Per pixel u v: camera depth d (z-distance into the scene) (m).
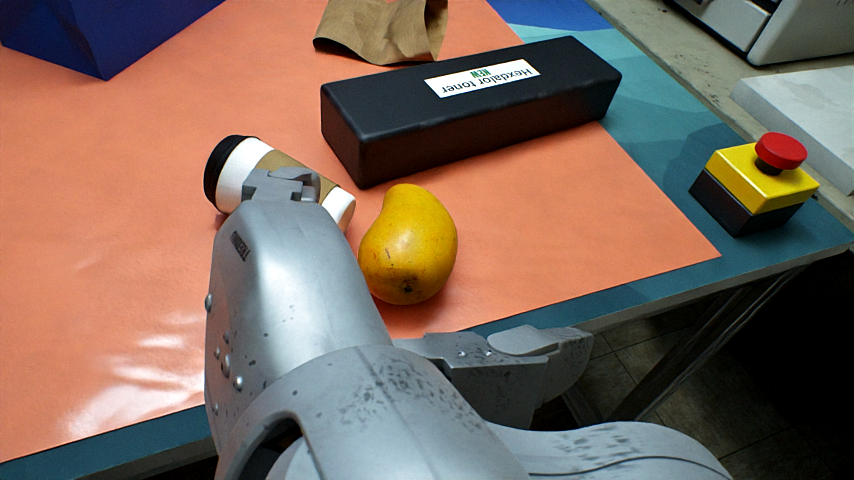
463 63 0.541
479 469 0.088
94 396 0.336
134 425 0.329
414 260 0.367
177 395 0.343
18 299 0.372
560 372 0.189
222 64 0.586
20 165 0.452
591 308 0.434
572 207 0.509
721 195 0.513
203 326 0.377
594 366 1.310
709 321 0.672
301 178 0.236
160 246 0.417
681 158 0.586
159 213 0.438
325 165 0.502
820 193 0.672
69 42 0.527
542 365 0.167
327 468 0.089
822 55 0.897
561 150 0.565
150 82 0.548
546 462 0.104
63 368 0.345
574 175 0.541
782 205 0.494
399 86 0.499
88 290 0.384
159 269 0.403
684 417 1.252
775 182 0.487
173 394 0.343
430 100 0.491
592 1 0.959
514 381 0.165
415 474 0.085
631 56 0.724
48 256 0.398
